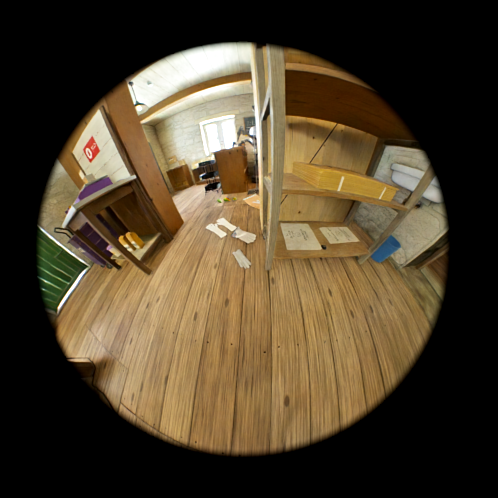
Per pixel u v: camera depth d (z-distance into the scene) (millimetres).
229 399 277
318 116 301
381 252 589
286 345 448
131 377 281
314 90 130
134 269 955
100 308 598
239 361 419
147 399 215
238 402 266
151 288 772
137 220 1090
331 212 877
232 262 894
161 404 216
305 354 394
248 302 655
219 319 593
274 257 685
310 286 663
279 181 336
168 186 3367
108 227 949
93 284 823
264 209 850
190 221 1499
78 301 612
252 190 1945
